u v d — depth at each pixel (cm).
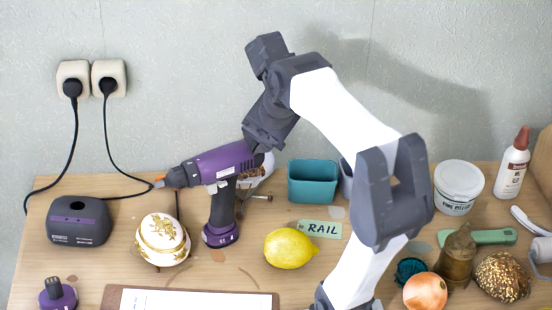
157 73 142.6
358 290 100.3
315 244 137.5
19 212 163.3
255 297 126.3
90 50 137.7
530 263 134.5
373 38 141.7
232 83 145.7
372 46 142.8
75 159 154.6
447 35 142.5
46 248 133.6
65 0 130.2
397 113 154.2
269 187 149.6
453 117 156.3
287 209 144.7
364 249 92.4
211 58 141.5
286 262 128.6
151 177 150.6
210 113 150.0
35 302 123.3
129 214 141.9
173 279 129.4
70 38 135.5
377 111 153.4
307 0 135.1
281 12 136.3
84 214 133.5
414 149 85.4
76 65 137.4
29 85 141.3
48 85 141.8
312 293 128.0
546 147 147.5
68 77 136.2
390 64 146.0
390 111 153.7
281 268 132.5
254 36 139.1
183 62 141.5
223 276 130.5
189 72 143.1
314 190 143.2
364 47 142.8
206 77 144.2
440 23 140.6
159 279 129.2
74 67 136.8
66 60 138.5
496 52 146.1
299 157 159.7
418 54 144.9
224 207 130.7
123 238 136.7
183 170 121.5
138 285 127.9
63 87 135.8
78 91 136.5
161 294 126.0
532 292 128.7
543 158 149.1
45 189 144.4
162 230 129.9
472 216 144.5
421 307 120.1
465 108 154.9
